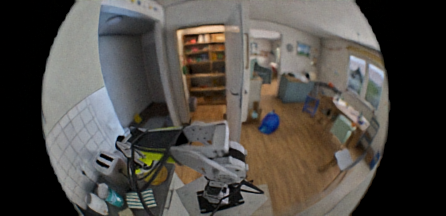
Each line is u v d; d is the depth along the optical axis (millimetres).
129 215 206
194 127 206
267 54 6808
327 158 1073
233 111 1489
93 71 254
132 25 1495
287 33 2337
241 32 803
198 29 2496
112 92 1761
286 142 1696
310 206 542
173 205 495
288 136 1820
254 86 2345
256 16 2020
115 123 672
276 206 767
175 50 1639
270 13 1639
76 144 223
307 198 677
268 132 1931
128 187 351
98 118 485
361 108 871
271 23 2263
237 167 167
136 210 260
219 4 1244
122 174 350
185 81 2791
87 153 306
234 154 189
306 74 2780
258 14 1854
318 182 799
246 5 1222
